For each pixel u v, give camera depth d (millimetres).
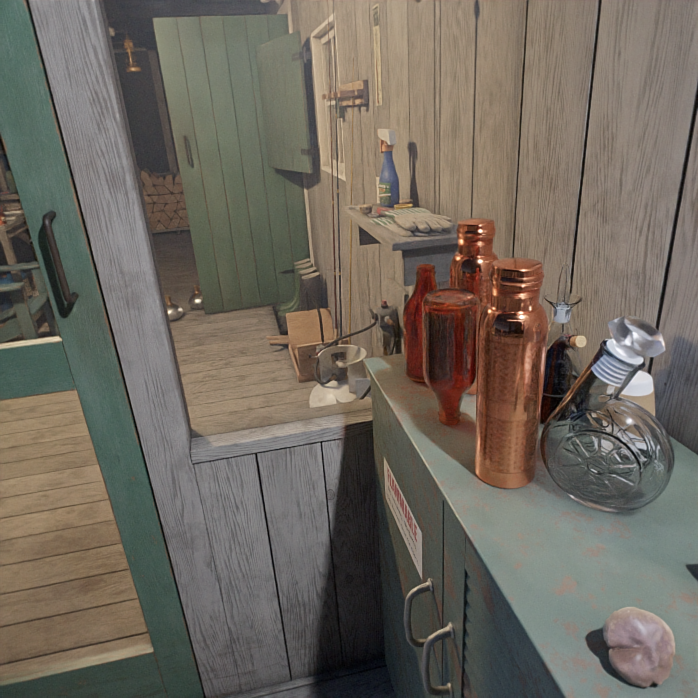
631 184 780
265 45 3412
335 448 1205
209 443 1149
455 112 1320
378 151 2025
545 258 1026
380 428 1061
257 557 1275
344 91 2045
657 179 732
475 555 643
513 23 1017
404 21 1568
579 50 848
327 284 3700
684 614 510
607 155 820
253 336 3744
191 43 3519
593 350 923
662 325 760
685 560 567
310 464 1206
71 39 825
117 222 936
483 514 650
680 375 741
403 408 889
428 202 1588
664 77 696
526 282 588
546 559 581
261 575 1298
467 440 794
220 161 3827
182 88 3596
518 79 1028
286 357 3385
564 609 523
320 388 2276
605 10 781
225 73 3636
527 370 621
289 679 1453
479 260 828
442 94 1380
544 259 1030
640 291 793
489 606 622
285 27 3640
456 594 737
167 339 1046
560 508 651
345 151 2569
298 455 1191
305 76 3360
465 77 1242
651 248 760
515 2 1001
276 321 3884
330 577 1345
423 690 1022
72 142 877
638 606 521
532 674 534
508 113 1081
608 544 594
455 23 1252
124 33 6169
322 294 4000
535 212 1037
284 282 4284
